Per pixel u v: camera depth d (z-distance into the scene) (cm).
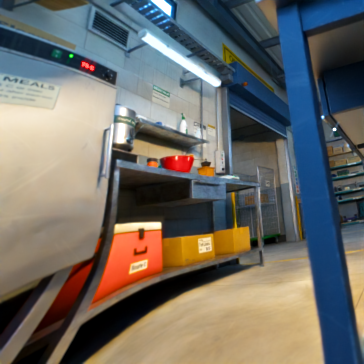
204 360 97.9
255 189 319.9
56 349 127.7
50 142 121.4
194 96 359.0
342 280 35.7
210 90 398.9
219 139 390.6
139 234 169.2
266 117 555.4
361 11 49.2
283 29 51.6
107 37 239.2
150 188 225.8
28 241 114.0
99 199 132.6
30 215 114.5
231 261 338.6
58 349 128.1
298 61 48.4
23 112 118.4
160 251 182.3
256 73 603.2
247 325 115.3
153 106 284.4
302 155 42.7
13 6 192.4
